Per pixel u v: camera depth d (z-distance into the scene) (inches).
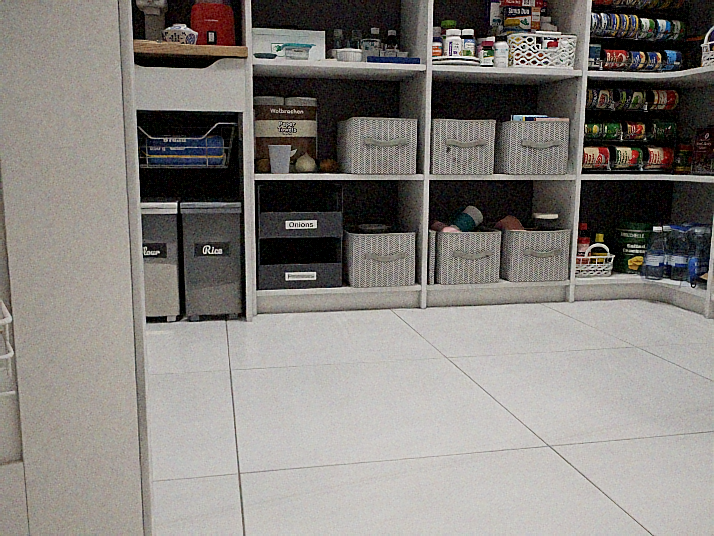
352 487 45.50
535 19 104.42
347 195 108.33
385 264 96.45
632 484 46.21
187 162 89.06
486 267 99.95
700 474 47.75
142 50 81.35
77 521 28.50
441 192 111.55
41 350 26.79
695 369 71.60
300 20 102.51
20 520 27.29
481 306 101.26
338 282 96.37
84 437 28.16
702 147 101.29
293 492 44.76
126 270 28.11
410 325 89.54
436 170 96.01
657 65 103.23
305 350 77.59
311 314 95.37
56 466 27.73
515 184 114.06
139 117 99.93
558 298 105.04
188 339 81.97
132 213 31.23
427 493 44.76
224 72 84.17
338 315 94.88
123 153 27.39
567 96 102.92
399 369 70.88
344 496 44.28
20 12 24.77
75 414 27.84
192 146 88.70
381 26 105.19
